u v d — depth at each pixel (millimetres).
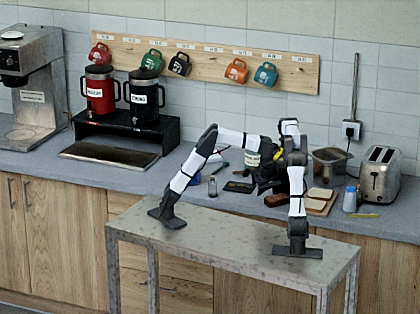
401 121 4249
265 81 4325
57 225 4525
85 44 4754
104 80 4502
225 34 4426
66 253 4571
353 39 4191
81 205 4418
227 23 4401
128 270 4459
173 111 4703
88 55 4773
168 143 4545
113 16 4628
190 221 3792
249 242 3622
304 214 3491
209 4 4400
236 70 4373
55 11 4748
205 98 4604
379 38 4141
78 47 4778
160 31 4556
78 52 4791
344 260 3487
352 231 3858
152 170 4376
